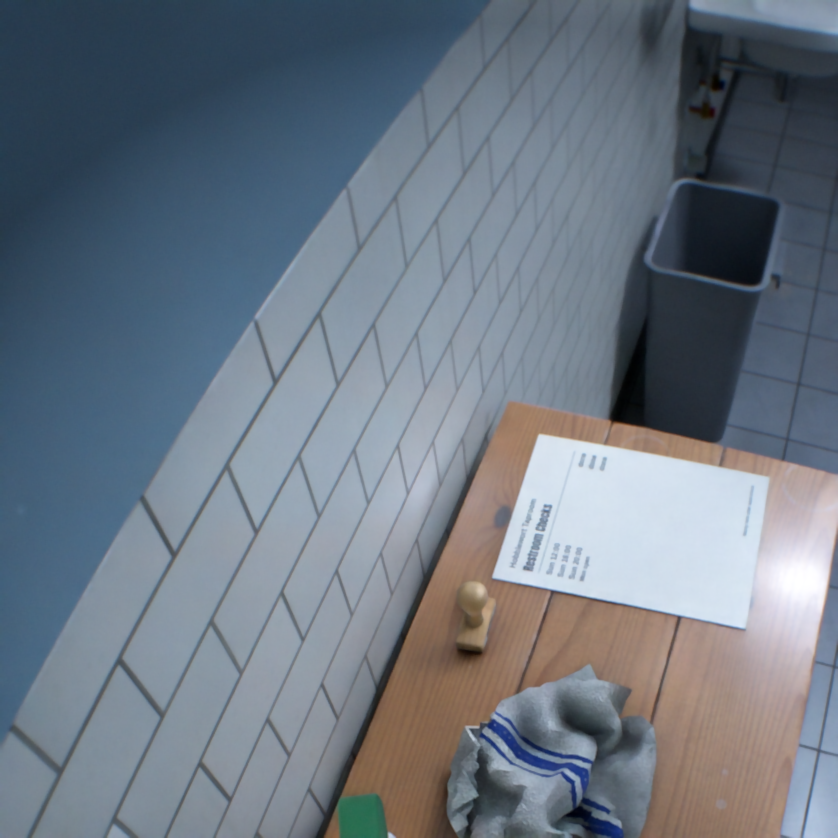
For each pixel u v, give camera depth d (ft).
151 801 2.077
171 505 1.842
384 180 2.303
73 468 1.520
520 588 3.445
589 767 3.012
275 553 2.360
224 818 2.476
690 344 6.494
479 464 3.961
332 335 2.308
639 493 3.597
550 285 4.278
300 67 1.757
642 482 3.619
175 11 1.337
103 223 1.384
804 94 9.723
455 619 3.401
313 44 1.768
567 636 3.352
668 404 7.126
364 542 2.937
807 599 3.377
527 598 3.426
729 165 9.062
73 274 1.361
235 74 1.562
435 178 2.616
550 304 4.379
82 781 1.790
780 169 9.024
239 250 1.794
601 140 4.439
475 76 2.646
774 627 3.333
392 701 3.273
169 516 1.846
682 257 6.991
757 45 5.829
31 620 1.525
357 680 3.219
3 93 1.081
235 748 2.435
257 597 2.331
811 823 6.035
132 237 1.467
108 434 1.585
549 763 3.059
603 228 5.062
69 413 1.466
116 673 1.814
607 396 6.734
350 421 2.573
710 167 9.049
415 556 3.469
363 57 1.984
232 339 1.880
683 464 3.651
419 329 2.866
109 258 1.430
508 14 2.728
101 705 1.791
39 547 1.493
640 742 3.117
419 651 3.352
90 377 1.488
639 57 4.736
